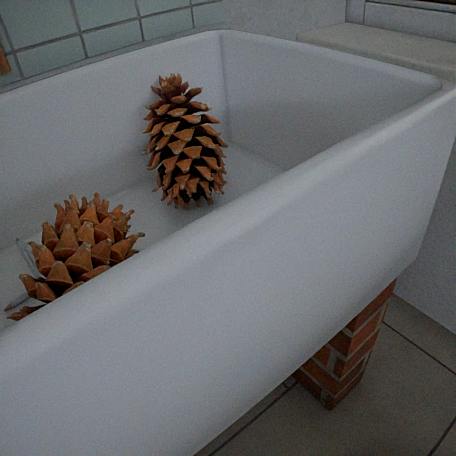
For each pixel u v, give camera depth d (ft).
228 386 1.012
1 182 1.632
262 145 2.194
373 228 1.137
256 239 0.755
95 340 0.597
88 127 1.790
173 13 1.918
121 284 0.612
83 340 0.580
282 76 1.793
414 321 2.959
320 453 2.267
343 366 2.040
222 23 2.155
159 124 1.730
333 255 1.034
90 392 0.651
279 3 2.340
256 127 2.156
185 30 2.015
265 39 1.780
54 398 0.597
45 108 1.608
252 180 2.102
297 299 1.019
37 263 1.260
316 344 1.314
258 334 0.969
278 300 0.947
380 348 2.808
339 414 2.452
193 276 0.683
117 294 0.606
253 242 0.753
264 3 2.267
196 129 1.763
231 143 2.434
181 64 1.948
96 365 0.627
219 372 0.935
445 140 1.214
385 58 2.121
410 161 1.088
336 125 1.681
